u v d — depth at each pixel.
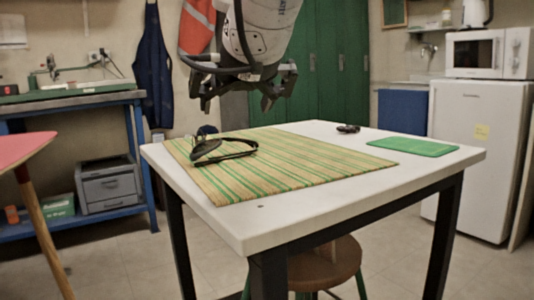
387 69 2.522
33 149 0.720
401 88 2.067
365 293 0.799
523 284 1.155
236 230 0.336
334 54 2.419
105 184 1.689
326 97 2.454
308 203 0.400
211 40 2.394
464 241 1.550
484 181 1.433
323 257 0.743
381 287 1.270
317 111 2.431
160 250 1.653
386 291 1.240
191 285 0.896
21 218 1.627
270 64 0.351
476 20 1.512
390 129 2.102
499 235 1.394
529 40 1.249
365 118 2.738
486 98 1.360
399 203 0.513
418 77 2.271
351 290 1.271
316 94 2.396
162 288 1.327
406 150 0.624
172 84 2.303
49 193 1.962
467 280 1.236
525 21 1.571
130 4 2.020
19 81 1.744
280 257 0.392
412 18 2.212
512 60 1.300
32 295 1.228
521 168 1.378
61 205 1.686
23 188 0.940
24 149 0.728
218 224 0.366
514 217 1.469
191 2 2.129
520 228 1.387
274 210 0.384
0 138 0.965
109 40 1.999
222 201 0.404
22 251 1.596
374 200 0.424
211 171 0.537
